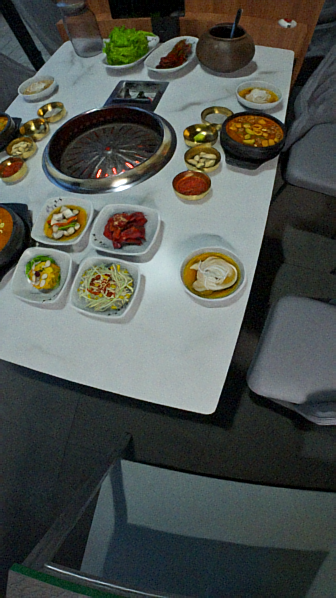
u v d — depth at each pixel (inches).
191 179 23.42
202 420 47.16
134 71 27.90
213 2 24.21
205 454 45.94
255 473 44.57
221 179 23.96
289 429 45.68
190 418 47.37
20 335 22.64
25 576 12.99
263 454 45.17
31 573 13.36
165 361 21.44
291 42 26.15
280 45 27.03
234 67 25.05
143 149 26.37
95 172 26.21
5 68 33.29
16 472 47.27
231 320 21.65
